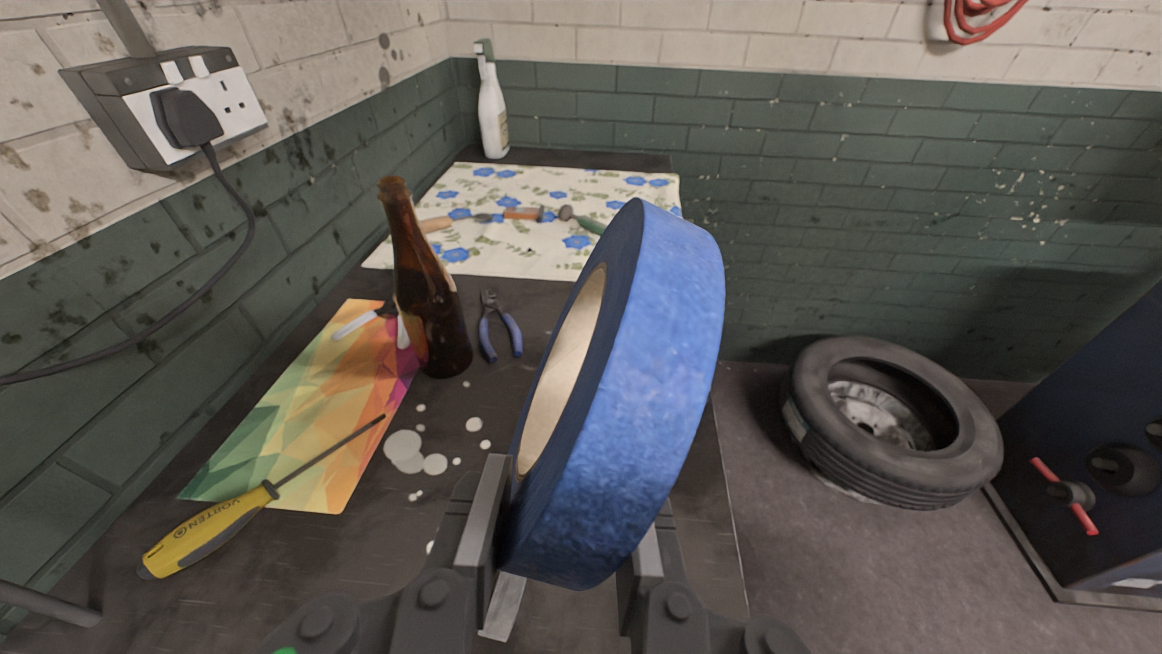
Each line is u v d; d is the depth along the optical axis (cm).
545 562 9.7
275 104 57.4
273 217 58.4
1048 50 101.4
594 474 8.5
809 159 122.9
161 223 44.2
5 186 32.8
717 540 40.4
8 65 32.5
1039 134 113.9
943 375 137.3
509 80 114.7
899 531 129.3
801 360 141.3
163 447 46.0
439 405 51.5
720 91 112.6
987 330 160.8
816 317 162.9
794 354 177.3
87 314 38.5
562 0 101.9
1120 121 110.3
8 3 32.3
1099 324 155.0
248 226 49.6
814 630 109.2
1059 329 157.9
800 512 132.9
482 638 34.0
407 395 52.6
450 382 54.4
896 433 139.9
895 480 111.6
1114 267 138.9
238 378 54.7
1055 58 102.3
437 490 43.3
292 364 55.8
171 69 39.6
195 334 48.6
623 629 9.6
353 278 71.1
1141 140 113.0
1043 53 101.8
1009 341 163.7
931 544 126.6
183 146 40.8
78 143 37.0
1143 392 101.9
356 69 73.9
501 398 52.6
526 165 112.4
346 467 44.8
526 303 67.3
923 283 148.7
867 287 151.6
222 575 36.9
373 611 7.9
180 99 38.8
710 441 48.8
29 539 35.6
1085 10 95.9
